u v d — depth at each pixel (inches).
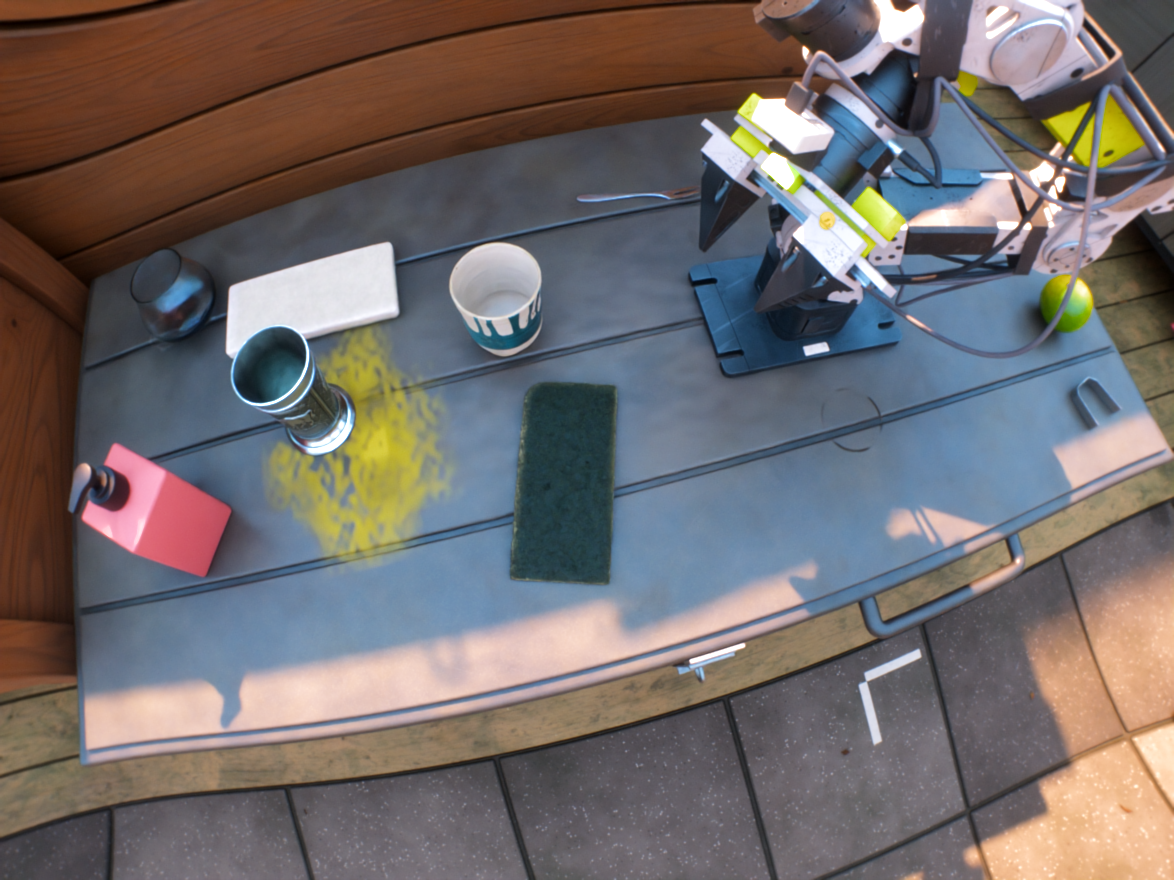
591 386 24.43
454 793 41.03
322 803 40.30
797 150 13.12
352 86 26.74
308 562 22.40
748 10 27.63
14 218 25.55
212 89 23.72
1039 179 17.12
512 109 31.58
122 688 20.21
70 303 26.63
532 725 42.90
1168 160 12.95
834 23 12.05
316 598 21.82
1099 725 41.13
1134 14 49.56
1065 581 45.58
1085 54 11.33
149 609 21.40
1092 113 11.88
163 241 31.19
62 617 22.51
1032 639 43.97
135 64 21.14
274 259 26.95
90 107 22.06
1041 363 25.22
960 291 26.45
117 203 27.25
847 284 15.66
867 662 44.09
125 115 23.01
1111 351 25.82
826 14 11.78
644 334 25.70
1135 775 39.77
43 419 24.17
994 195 17.85
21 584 20.74
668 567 22.30
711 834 39.88
